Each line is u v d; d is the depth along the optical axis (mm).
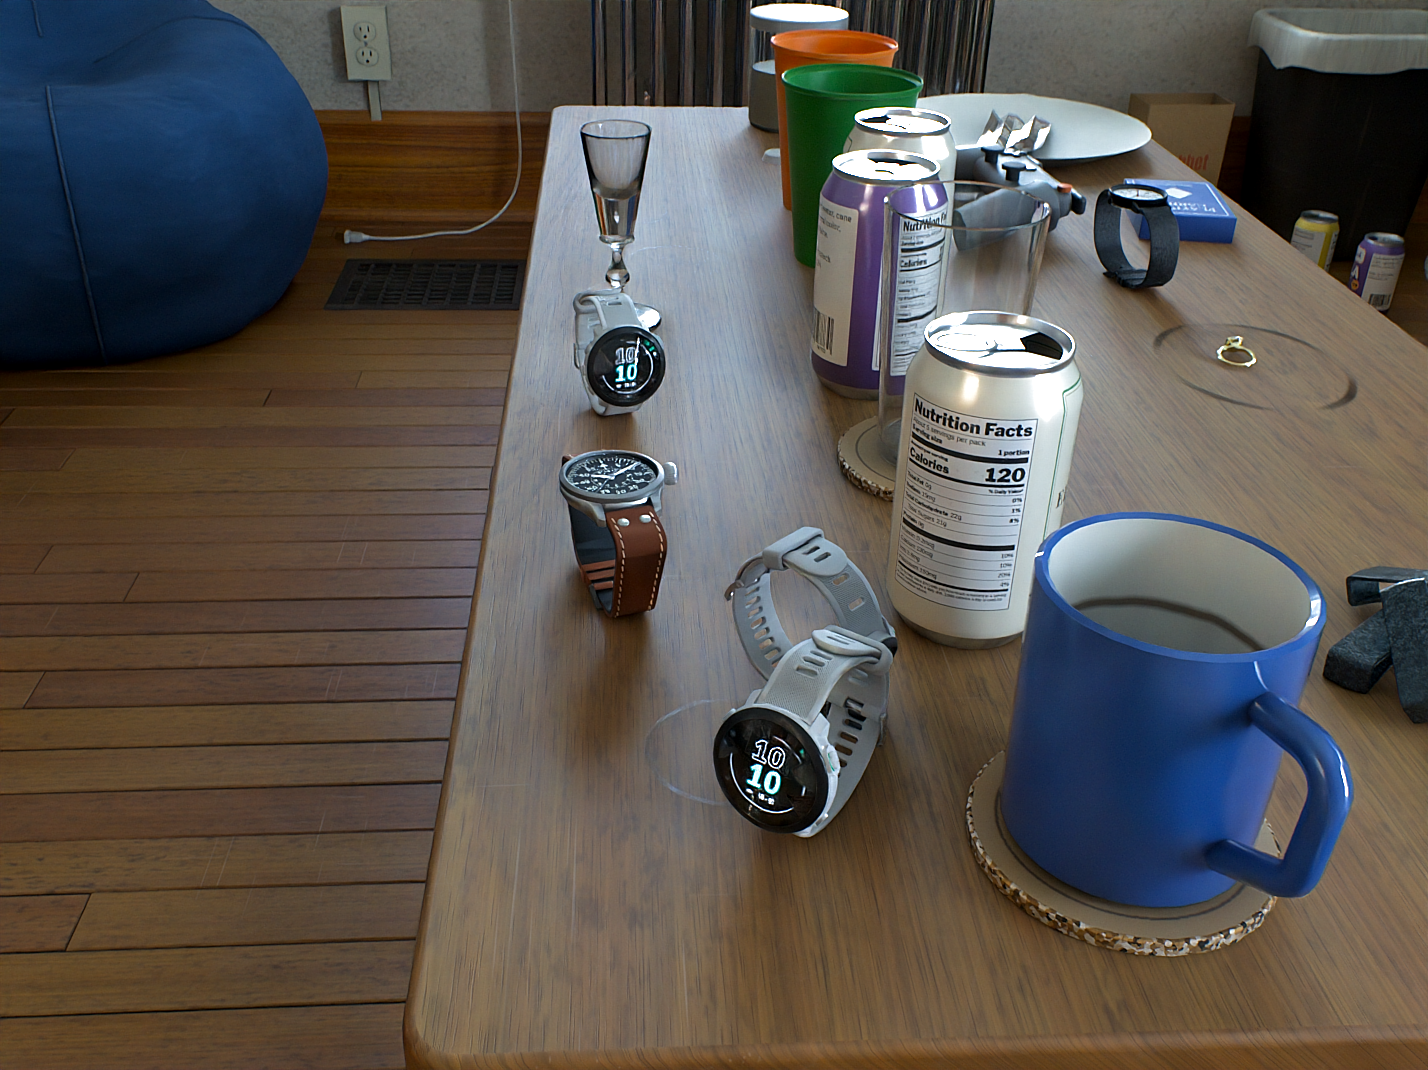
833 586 482
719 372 779
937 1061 383
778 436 710
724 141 1218
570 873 436
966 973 405
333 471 1623
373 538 1492
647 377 700
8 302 1743
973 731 503
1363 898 435
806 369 786
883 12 2219
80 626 1336
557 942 411
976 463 500
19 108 1690
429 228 2412
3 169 1664
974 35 2254
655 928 417
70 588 1394
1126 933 411
